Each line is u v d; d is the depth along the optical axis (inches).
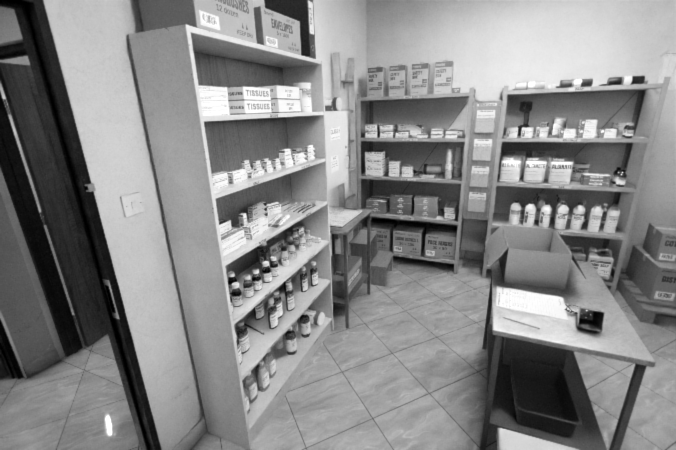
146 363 59.16
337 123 99.80
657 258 109.45
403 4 134.42
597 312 57.68
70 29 43.73
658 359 90.67
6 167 82.33
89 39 45.89
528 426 63.35
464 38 129.71
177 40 46.63
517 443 57.13
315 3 101.11
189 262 59.63
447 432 72.33
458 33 130.00
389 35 139.83
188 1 46.61
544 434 62.08
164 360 62.67
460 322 109.01
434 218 138.83
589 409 66.82
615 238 114.58
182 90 48.88
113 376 91.16
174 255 60.68
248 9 57.35
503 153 130.38
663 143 115.95
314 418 76.68
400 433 72.46
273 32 64.95
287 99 74.29
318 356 96.02
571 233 119.36
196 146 51.00
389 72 130.72
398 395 82.07
